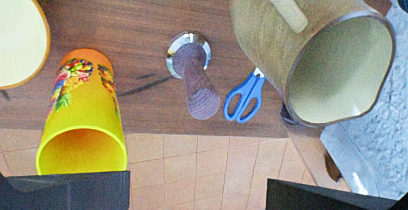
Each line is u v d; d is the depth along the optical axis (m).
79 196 0.070
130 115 0.458
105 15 0.373
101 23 0.377
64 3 0.355
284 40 0.265
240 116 0.510
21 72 0.341
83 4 0.361
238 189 2.294
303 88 0.331
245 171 2.205
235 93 0.473
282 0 0.234
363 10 0.239
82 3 0.360
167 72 0.434
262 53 0.294
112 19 0.378
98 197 0.080
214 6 0.400
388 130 0.465
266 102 0.507
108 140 0.373
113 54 0.402
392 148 0.458
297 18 0.243
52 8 0.355
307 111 0.301
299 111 0.293
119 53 0.403
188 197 2.208
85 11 0.365
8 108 0.407
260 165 2.209
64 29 0.371
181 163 2.013
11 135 1.615
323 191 0.076
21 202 0.051
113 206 0.091
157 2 0.380
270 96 0.502
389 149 0.462
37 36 0.346
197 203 2.268
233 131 0.524
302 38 0.248
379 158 0.477
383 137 0.472
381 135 0.475
